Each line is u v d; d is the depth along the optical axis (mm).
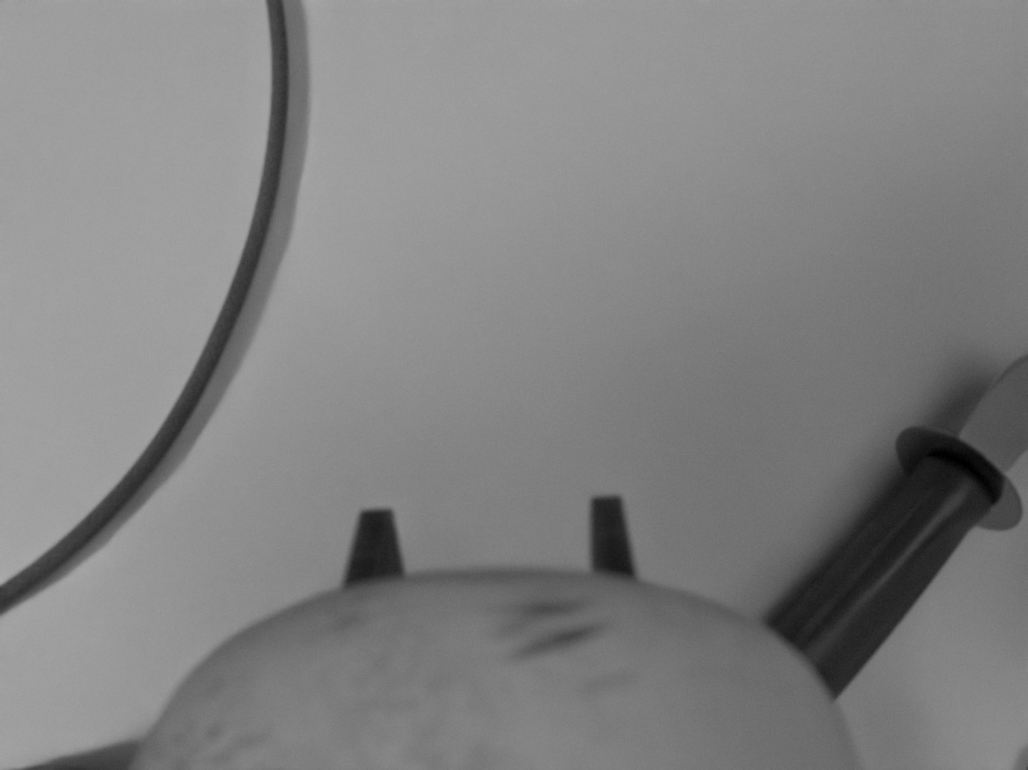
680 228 234
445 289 215
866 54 269
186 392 190
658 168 238
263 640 70
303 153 217
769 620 210
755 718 61
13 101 204
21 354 189
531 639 63
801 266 240
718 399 223
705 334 227
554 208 228
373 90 226
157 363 195
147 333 196
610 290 225
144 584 182
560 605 68
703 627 69
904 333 242
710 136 245
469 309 215
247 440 195
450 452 204
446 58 233
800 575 215
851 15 272
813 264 241
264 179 207
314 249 210
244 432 195
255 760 57
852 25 271
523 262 221
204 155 211
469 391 209
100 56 212
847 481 225
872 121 261
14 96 204
